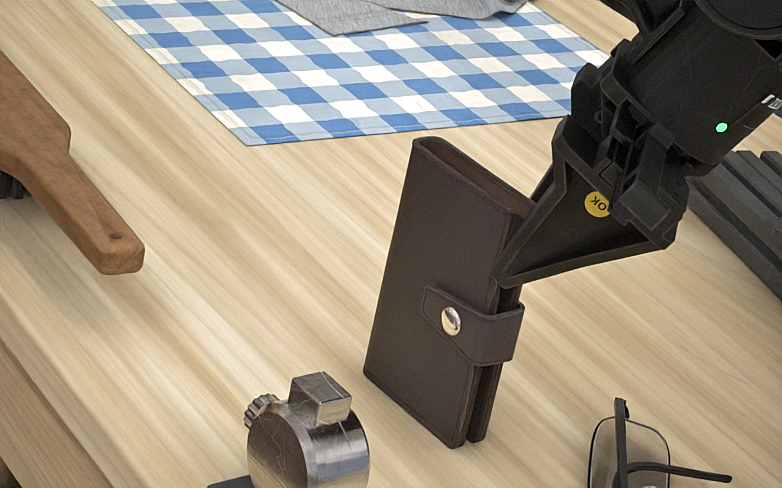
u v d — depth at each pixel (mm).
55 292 917
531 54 1298
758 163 1127
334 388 763
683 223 1111
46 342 877
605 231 792
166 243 979
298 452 755
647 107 765
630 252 777
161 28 1222
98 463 836
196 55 1194
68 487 946
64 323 894
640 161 735
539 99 1232
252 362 894
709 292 1041
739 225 1090
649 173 729
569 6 1400
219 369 883
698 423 919
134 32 1209
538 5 1390
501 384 917
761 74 750
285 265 981
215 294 942
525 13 1366
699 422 920
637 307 1011
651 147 752
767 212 1069
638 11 764
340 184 1074
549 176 831
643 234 758
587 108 822
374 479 829
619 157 757
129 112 1107
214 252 979
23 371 977
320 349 915
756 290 1053
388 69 1231
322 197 1056
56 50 1165
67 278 930
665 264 1061
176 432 833
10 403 996
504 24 1339
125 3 1248
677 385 947
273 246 997
